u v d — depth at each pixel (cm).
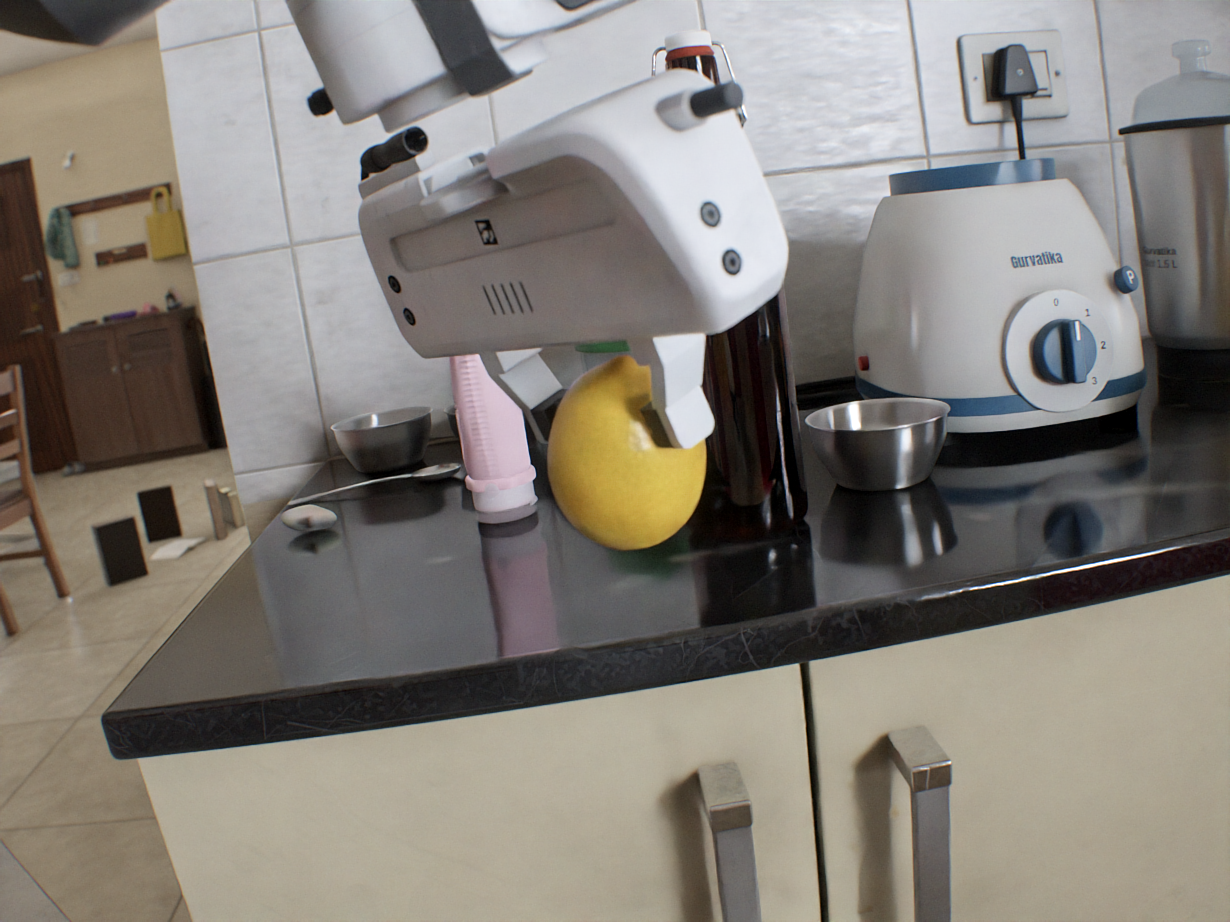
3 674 298.6
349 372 95.7
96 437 651.1
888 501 59.5
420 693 44.7
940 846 46.8
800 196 95.7
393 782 47.9
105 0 22.5
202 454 661.5
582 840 49.3
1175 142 73.3
